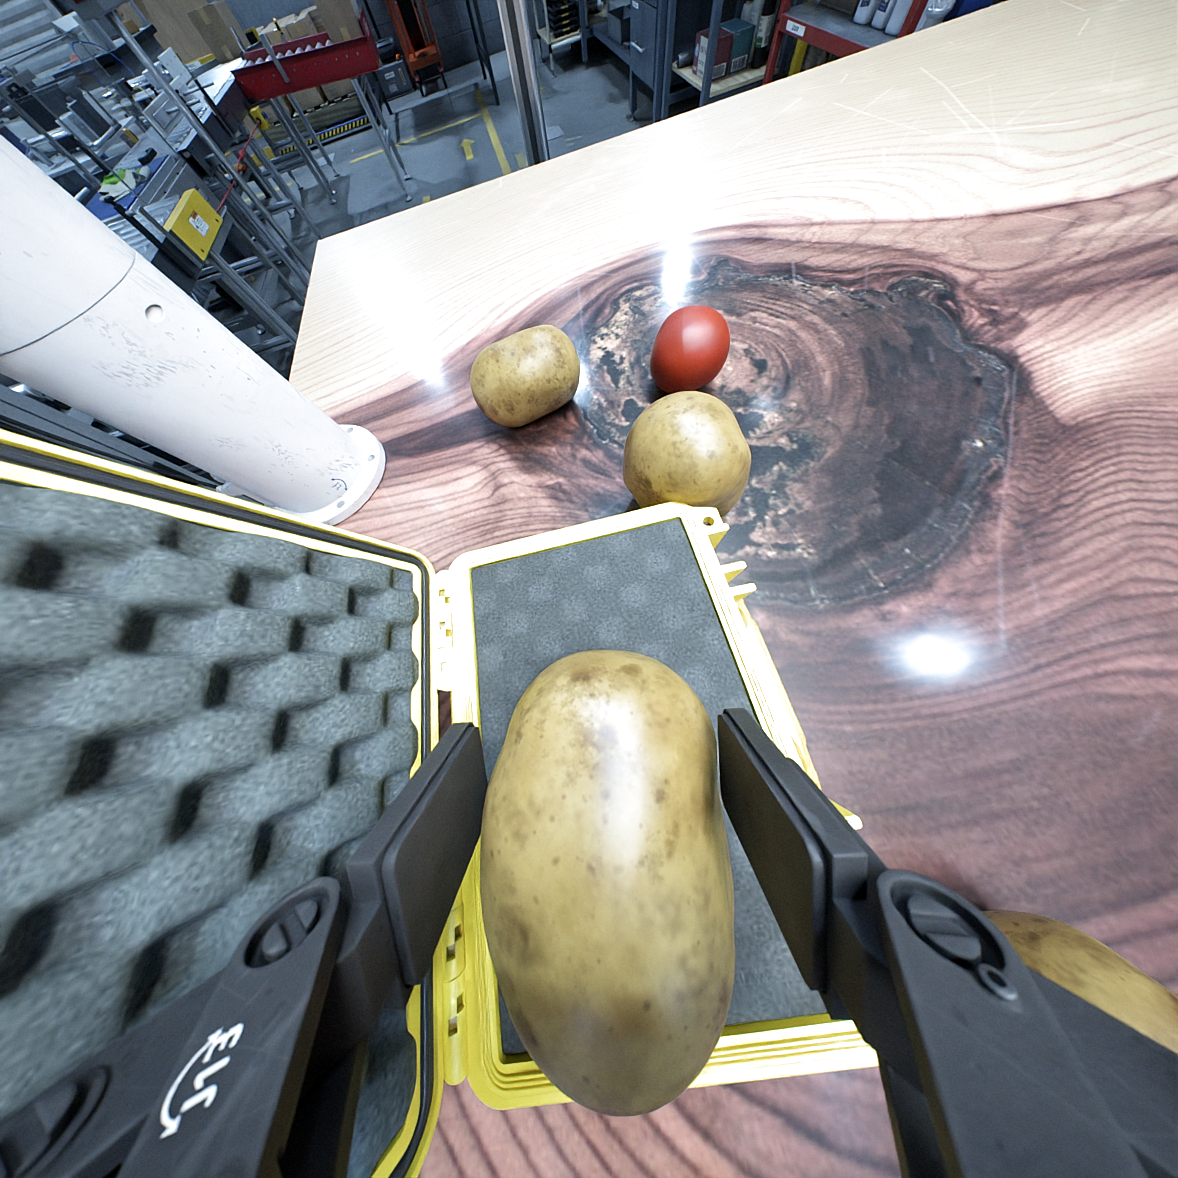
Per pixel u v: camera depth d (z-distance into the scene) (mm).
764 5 1571
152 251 1060
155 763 74
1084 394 215
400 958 53
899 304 269
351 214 2707
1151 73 333
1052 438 207
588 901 60
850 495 214
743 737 71
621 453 257
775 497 222
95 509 75
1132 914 130
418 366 341
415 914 55
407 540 258
